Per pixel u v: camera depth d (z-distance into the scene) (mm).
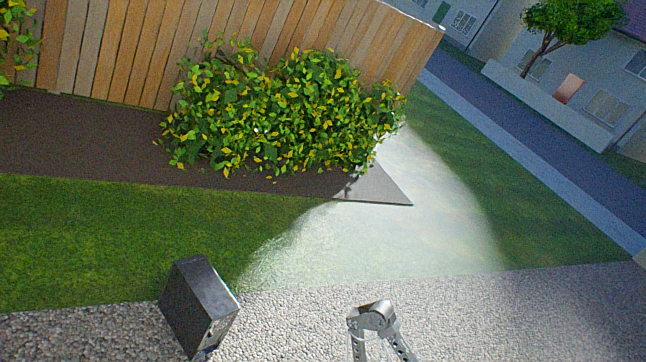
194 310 2150
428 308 3570
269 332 2622
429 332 3323
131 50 3617
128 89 3826
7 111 3131
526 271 5049
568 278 5461
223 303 2164
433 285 3888
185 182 3418
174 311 2286
